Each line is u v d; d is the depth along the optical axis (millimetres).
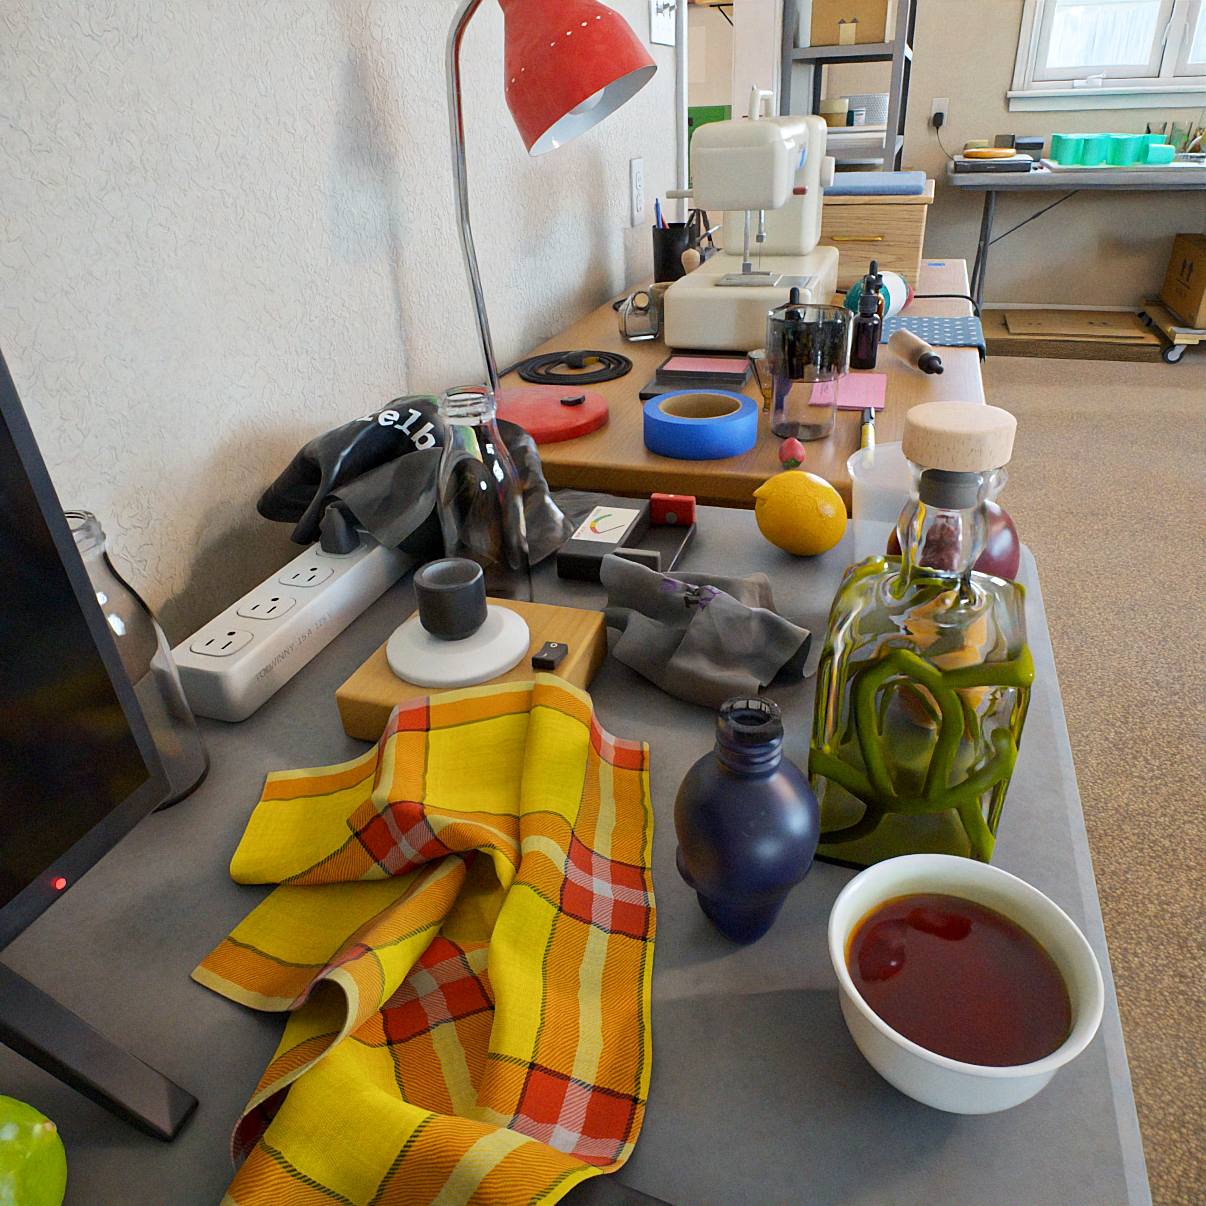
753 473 781
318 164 764
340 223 804
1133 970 1159
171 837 431
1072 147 3393
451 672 472
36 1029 297
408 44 869
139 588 635
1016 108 3913
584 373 1075
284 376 757
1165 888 1273
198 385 665
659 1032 329
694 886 345
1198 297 3495
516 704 451
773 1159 287
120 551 615
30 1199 249
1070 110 3863
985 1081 257
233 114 663
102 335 579
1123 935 1207
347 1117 267
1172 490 2494
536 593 629
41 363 540
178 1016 343
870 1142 290
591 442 872
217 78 643
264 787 460
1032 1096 272
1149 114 3778
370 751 470
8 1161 248
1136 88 3716
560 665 487
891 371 1041
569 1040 310
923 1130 292
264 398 737
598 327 1313
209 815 443
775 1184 280
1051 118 3900
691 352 1160
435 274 974
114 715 346
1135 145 3285
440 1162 257
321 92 755
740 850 313
